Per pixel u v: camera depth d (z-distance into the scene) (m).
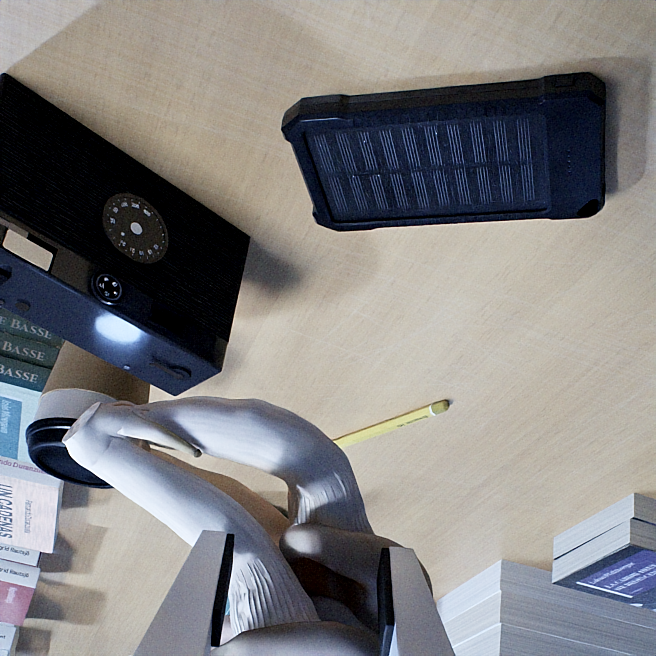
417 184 0.461
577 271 0.522
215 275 0.503
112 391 0.555
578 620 0.897
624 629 0.912
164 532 0.927
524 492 0.766
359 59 0.415
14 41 0.427
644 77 0.407
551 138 0.424
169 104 0.450
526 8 0.385
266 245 0.532
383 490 0.791
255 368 0.646
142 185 0.483
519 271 0.528
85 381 0.552
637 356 0.586
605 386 0.619
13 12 0.414
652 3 0.377
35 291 0.445
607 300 0.541
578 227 0.492
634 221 0.484
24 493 0.768
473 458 0.725
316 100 0.433
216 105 0.447
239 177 0.487
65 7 0.408
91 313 0.456
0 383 0.594
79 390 0.550
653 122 0.428
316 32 0.406
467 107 0.416
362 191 0.469
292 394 0.671
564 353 0.591
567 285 0.534
